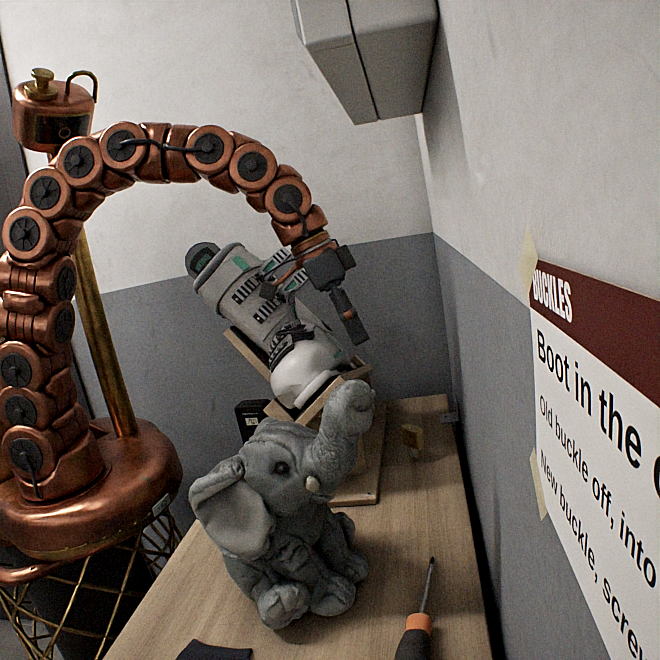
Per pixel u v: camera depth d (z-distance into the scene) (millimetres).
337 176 968
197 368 1148
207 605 512
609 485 123
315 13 325
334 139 947
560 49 117
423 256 984
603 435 125
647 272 93
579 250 135
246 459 458
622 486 113
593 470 136
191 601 521
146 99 985
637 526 104
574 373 149
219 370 1139
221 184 656
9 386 661
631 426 105
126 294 1127
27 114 705
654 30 71
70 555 673
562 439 171
